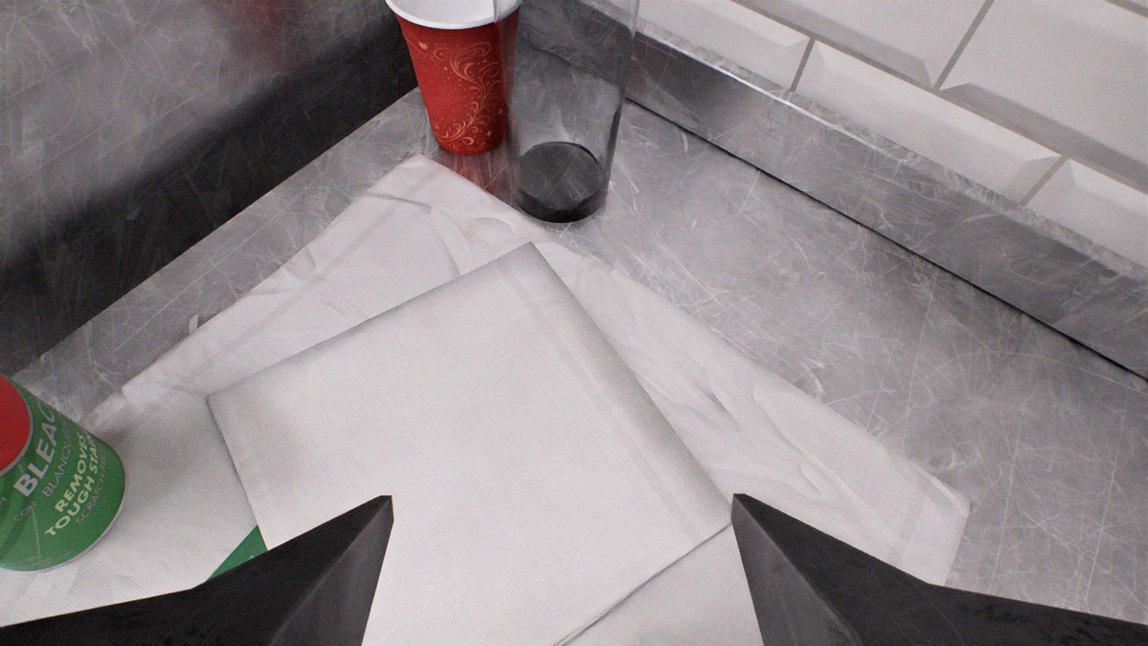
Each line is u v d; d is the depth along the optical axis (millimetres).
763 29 403
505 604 297
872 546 323
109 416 339
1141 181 330
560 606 298
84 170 364
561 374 360
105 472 303
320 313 379
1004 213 368
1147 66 296
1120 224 350
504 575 304
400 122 466
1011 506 338
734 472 341
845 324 393
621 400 354
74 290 399
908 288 410
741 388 366
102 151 367
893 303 403
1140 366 377
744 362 375
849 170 411
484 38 367
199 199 437
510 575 304
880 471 344
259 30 405
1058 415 368
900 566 319
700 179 450
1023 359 386
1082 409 370
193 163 418
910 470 345
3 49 303
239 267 394
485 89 402
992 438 358
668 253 415
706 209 436
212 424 340
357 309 382
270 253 400
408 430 338
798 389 367
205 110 405
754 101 420
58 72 327
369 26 474
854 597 87
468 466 330
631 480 330
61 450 274
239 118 428
